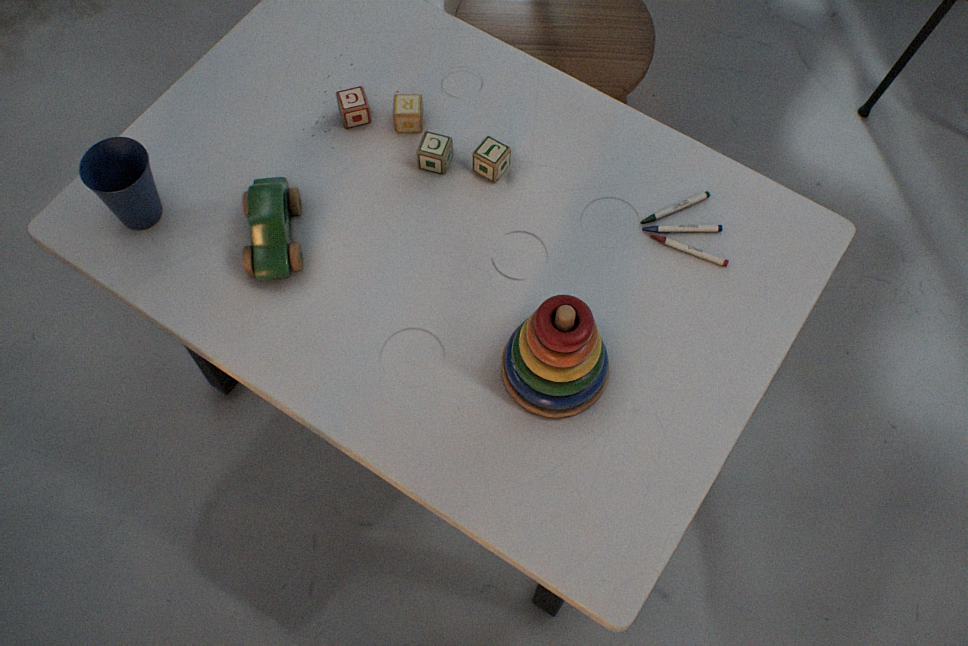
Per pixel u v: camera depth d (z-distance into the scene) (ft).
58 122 5.718
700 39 6.082
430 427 3.141
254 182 3.432
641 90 5.886
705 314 3.344
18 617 4.419
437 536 4.620
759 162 5.651
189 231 3.470
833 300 5.237
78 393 4.930
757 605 4.491
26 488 4.698
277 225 3.274
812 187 5.575
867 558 4.597
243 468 4.760
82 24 6.074
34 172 5.552
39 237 3.451
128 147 3.314
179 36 6.037
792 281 3.409
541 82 3.806
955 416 4.936
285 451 4.804
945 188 5.586
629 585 2.918
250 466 4.766
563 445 3.119
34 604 4.447
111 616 4.428
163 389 4.946
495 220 3.509
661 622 4.450
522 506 3.025
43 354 5.027
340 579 4.520
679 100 5.855
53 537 4.590
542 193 3.565
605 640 4.411
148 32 6.049
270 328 3.297
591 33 4.880
